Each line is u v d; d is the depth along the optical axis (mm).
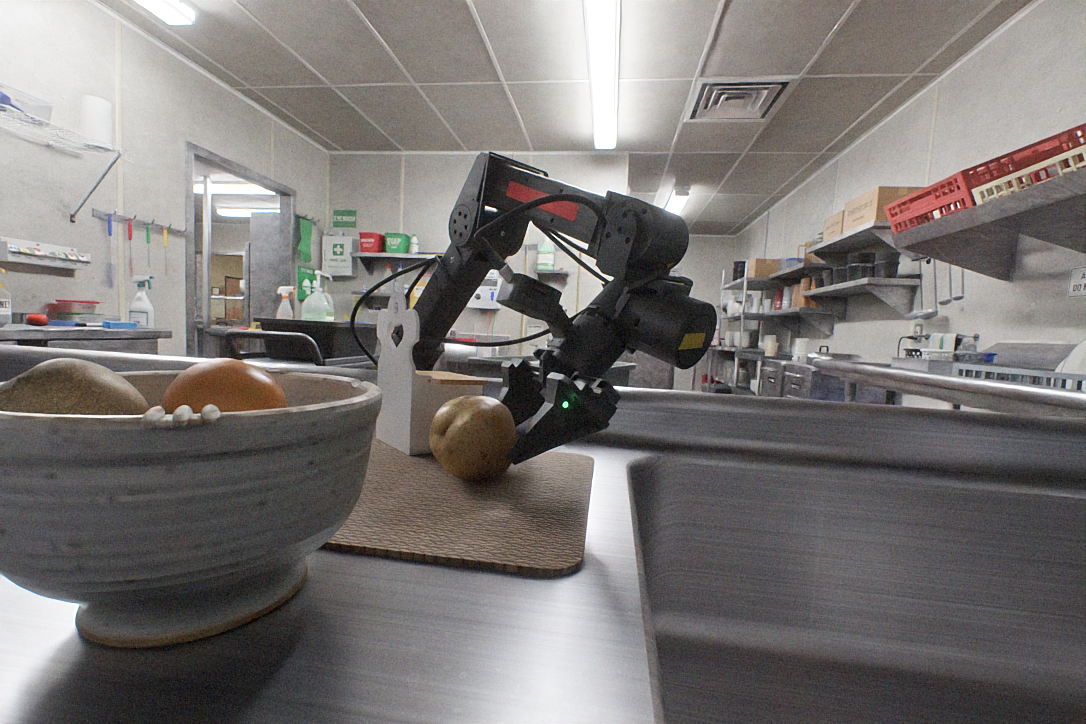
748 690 481
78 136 2248
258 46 2861
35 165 2303
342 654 193
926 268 2807
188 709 163
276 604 221
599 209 436
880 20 2345
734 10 2329
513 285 409
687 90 3106
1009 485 502
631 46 2664
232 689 172
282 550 195
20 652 185
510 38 2649
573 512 348
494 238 611
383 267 4594
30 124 2019
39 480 153
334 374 662
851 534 526
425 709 168
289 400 300
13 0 2182
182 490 164
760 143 3873
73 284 2498
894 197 2833
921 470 540
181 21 2490
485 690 178
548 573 263
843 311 3753
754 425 582
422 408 476
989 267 2218
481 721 164
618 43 2576
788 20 2381
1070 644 502
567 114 3539
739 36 2526
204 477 167
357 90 3344
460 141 4158
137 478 158
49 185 2365
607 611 233
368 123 3891
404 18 2525
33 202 2305
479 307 4370
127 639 190
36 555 159
